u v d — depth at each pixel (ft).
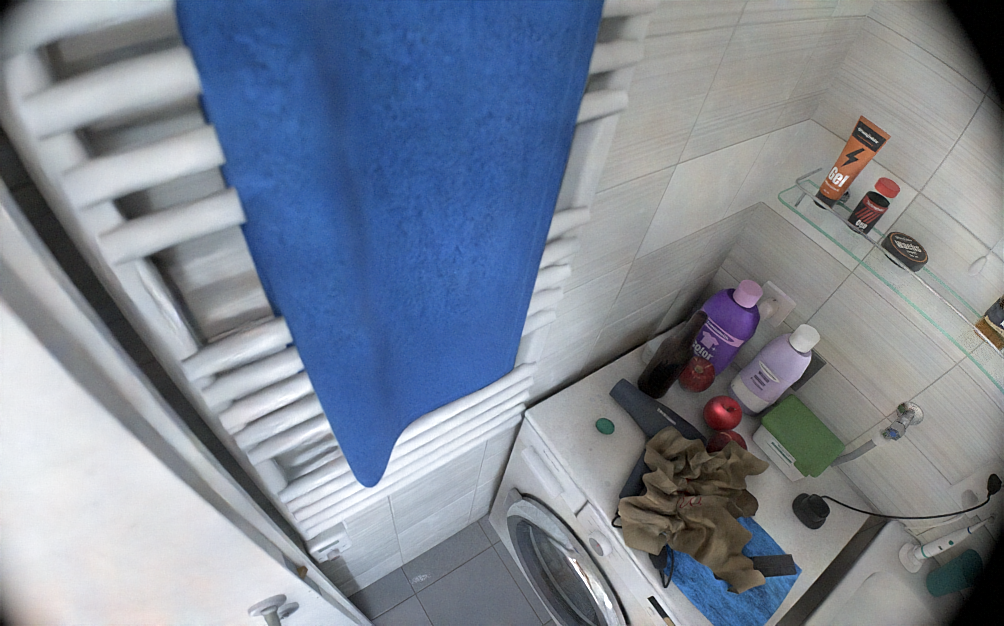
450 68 0.865
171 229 0.859
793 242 3.184
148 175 0.763
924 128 2.243
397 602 4.988
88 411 0.750
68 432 0.757
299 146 0.766
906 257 2.310
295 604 2.211
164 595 1.429
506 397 2.426
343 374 1.227
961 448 2.606
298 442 1.635
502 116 1.020
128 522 1.038
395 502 3.529
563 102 1.093
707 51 1.775
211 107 0.725
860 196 2.688
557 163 1.238
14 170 0.842
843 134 2.634
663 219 2.606
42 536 0.906
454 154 1.018
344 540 2.619
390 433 1.700
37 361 0.633
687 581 2.772
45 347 0.633
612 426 3.329
